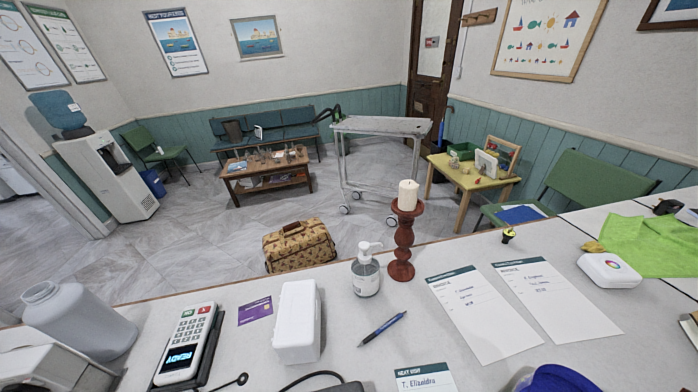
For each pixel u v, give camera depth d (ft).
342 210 7.654
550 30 4.423
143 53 9.060
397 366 1.418
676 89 3.043
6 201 11.158
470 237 2.267
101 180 7.394
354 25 9.803
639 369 1.281
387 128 5.581
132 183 8.062
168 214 8.775
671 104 3.112
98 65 8.790
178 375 1.378
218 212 8.554
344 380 1.383
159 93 9.922
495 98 6.051
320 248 5.590
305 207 8.284
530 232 2.244
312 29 9.621
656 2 3.030
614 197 3.565
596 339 1.428
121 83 9.474
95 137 6.947
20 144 5.951
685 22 2.828
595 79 3.898
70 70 7.668
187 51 9.266
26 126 6.194
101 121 8.569
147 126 10.543
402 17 9.943
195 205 9.148
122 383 1.474
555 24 4.318
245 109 10.898
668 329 1.430
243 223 7.828
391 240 6.484
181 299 1.978
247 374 1.453
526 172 5.519
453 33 7.095
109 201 7.843
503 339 1.481
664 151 3.221
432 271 1.977
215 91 10.269
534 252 2.039
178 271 6.258
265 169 8.002
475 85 6.666
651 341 1.386
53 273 6.642
